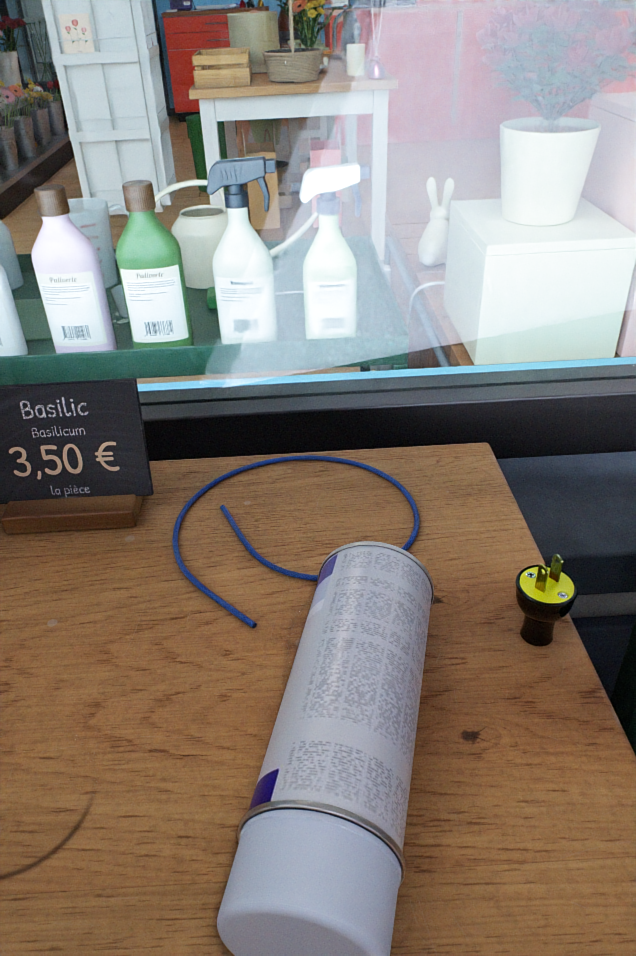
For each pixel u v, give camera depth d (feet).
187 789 1.152
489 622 1.421
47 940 0.977
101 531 1.711
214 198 9.149
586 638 2.543
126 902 1.013
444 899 0.999
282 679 1.326
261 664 1.357
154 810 1.125
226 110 8.611
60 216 3.227
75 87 8.619
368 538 1.649
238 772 1.173
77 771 1.187
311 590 1.516
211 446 2.621
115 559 1.625
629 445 2.692
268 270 3.406
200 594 1.520
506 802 1.112
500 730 1.218
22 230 13.157
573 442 2.675
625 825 1.074
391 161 16.741
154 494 1.827
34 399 1.633
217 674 1.342
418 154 17.268
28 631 1.452
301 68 8.432
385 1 17.238
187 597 1.514
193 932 0.977
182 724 1.254
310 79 8.578
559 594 1.294
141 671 1.355
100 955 0.959
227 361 3.449
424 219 5.648
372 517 1.712
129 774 1.178
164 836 1.090
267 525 1.704
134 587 1.546
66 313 3.437
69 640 1.427
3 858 1.072
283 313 3.996
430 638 1.393
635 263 3.317
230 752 1.204
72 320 3.457
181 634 1.428
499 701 1.266
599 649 2.579
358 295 4.175
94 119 8.718
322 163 9.561
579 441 2.673
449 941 0.955
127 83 8.617
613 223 3.370
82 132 8.794
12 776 1.184
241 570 1.577
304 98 8.571
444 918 0.979
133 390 1.631
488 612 1.443
